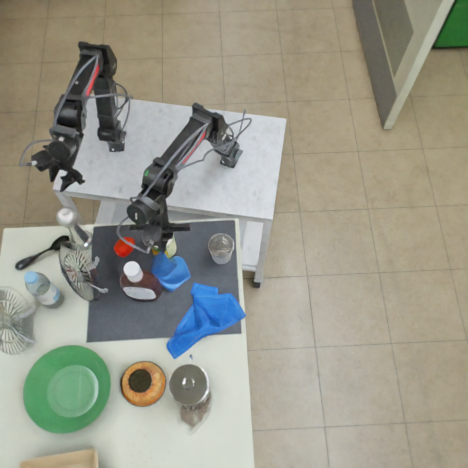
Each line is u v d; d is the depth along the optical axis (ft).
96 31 10.115
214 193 6.041
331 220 8.524
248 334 7.784
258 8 10.353
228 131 6.378
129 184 6.087
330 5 10.385
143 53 9.900
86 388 5.065
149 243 4.525
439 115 9.343
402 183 8.796
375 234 8.426
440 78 9.670
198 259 5.613
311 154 9.020
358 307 7.948
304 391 7.461
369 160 8.973
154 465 4.825
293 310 7.929
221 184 6.088
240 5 10.384
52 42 10.006
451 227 8.476
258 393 7.449
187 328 5.307
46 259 5.627
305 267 8.203
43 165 4.789
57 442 4.903
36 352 5.234
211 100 9.470
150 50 9.929
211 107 9.409
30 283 4.809
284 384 7.499
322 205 8.632
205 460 4.842
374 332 7.797
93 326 5.329
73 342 5.274
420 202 8.655
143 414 5.002
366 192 8.728
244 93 9.532
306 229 8.460
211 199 6.010
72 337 5.294
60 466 4.809
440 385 7.494
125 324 5.337
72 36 10.065
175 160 4.531
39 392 4.989
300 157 8.996
